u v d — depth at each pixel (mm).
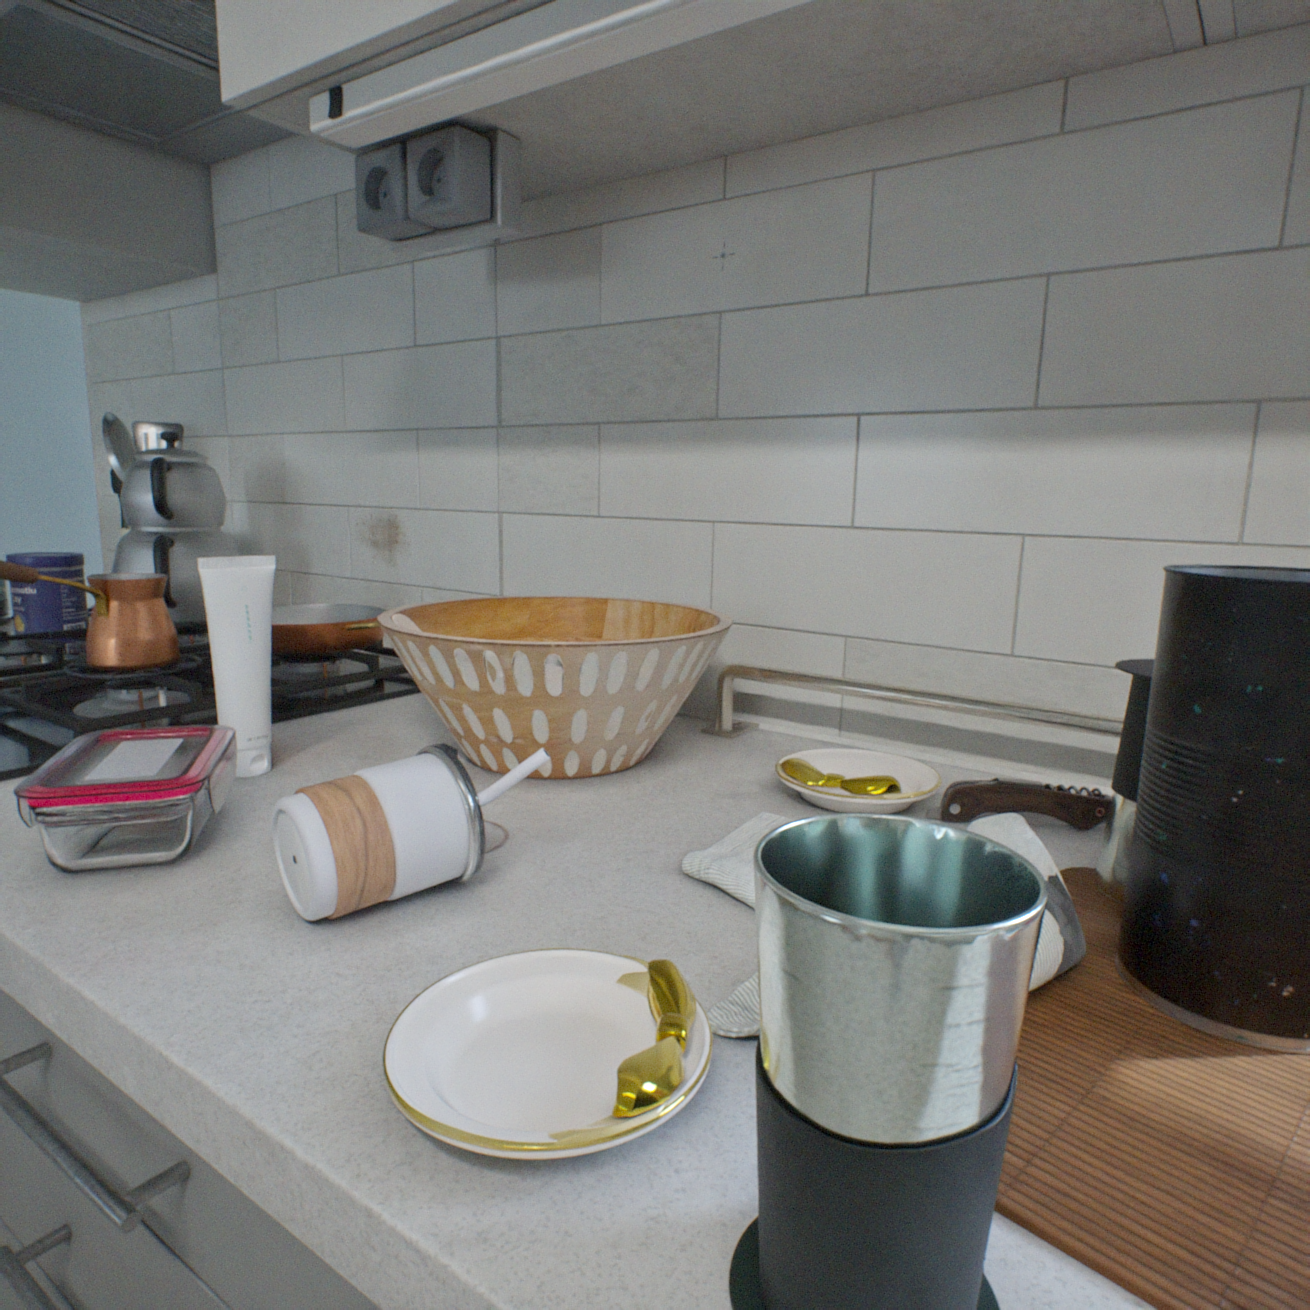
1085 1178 304
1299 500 623
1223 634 369
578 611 911
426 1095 318
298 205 1219
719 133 789
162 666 897
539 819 634
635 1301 257
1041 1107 339
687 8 532
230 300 1340
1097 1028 391
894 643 809
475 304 1051
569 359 981
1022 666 746
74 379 2743
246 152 1268
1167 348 656
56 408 2713
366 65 677
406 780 488
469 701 677
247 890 512
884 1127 215
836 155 779
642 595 966
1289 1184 303
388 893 480
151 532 1150
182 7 895
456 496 1113
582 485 994
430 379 1112
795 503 846
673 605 873
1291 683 354
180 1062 359
